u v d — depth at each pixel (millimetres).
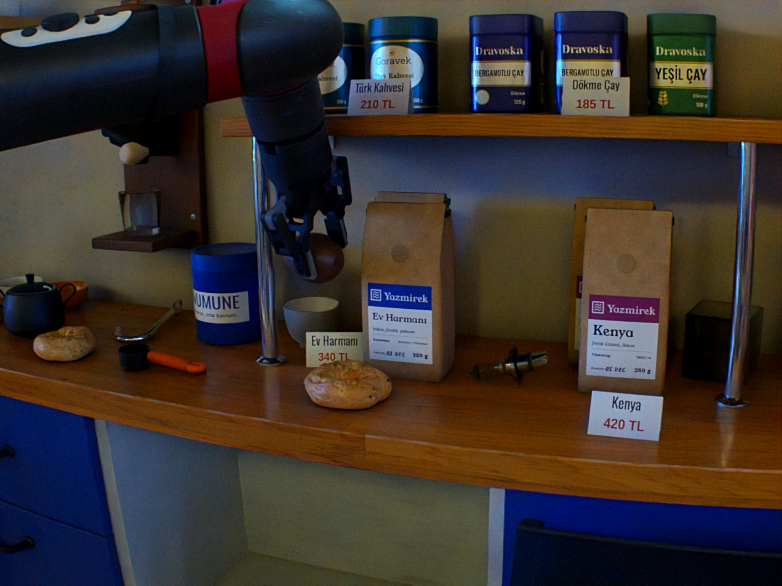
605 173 1009
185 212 1190
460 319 1101
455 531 1135
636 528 718
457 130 842
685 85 860
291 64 645
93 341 997
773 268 959
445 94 1057
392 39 934
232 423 817
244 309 1055
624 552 653
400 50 935
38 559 1003
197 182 1175
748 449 700
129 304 1264
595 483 705
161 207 1203
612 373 855
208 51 602
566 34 874
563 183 1027
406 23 930
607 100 815
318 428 786
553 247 1045
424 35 941
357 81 903
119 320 1167
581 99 823
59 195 1294
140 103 593
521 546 687
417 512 1149
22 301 1041
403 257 903
